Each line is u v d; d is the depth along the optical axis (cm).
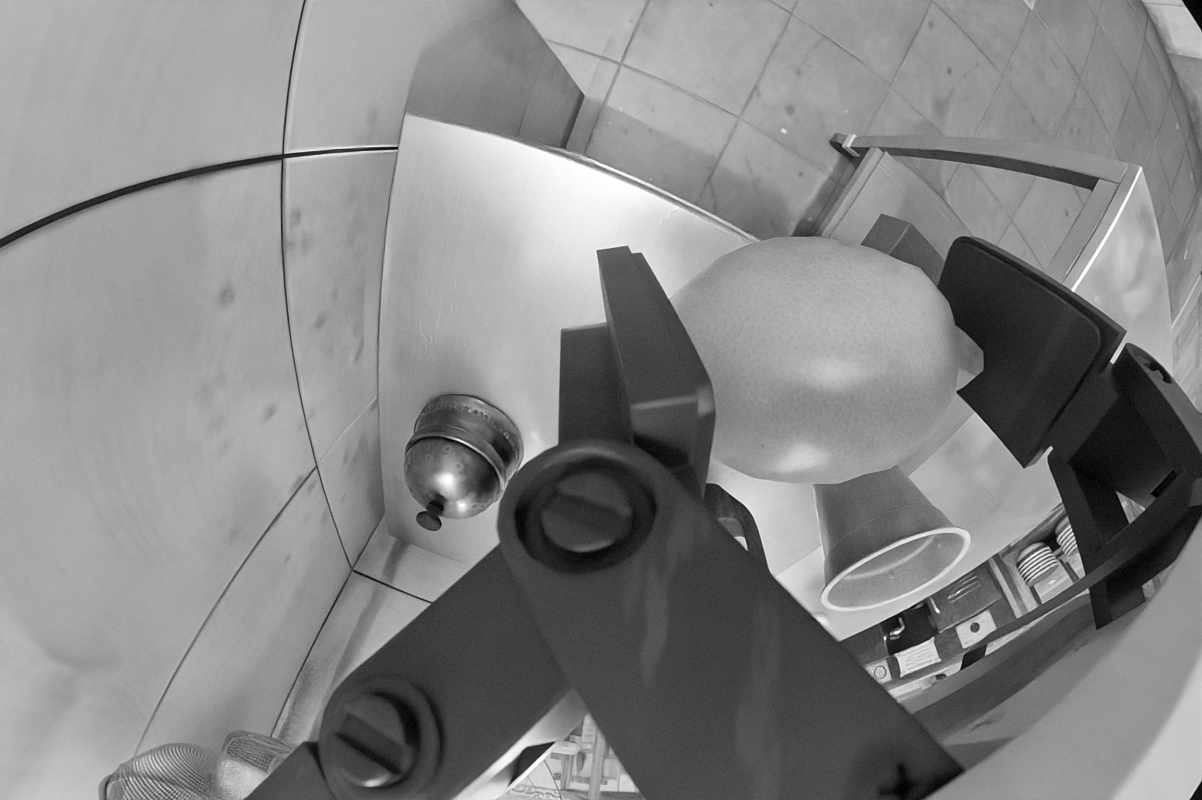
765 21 48.7
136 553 9.4
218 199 9.9
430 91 20.4
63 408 5.4
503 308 22.9
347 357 27.0
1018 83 33.8
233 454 16.2
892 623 135.6
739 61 55.9
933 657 96.7
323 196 16.4
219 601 16.2
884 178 48.9
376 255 25.2
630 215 18.4
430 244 20.7
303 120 12.1
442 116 23.8
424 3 13.8
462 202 18.9
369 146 18.0
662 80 61.8
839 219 57.3
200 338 11.8
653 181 76.5
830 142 61.0
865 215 54.2
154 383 9.7
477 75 24.7
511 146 16.7
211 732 13.7
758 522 33.1
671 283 20.5
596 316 22.5
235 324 13.9
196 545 13.8
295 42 8.9
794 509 31.4
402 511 40.6
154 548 10.6
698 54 56.6
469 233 20.1
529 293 22.1
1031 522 33.2
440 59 19.0
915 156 39.5
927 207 49.4
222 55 6.2
